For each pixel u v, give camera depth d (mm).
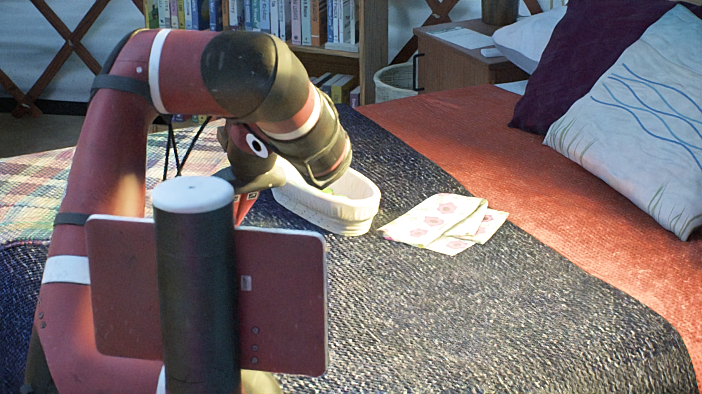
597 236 2797
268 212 2886
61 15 5256
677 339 2372
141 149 1713
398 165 3119
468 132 3353
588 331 2392
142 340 1510
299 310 1455
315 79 4737
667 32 3022
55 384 1572
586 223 2846
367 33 4497
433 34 4096
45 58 5347
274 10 4599
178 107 1722
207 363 1444
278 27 4619
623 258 2706
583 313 2453
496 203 2935
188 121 4898
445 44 4016
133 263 1477
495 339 2369
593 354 2325
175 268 1406
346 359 2311
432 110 3500
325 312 1461
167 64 1698
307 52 4583
